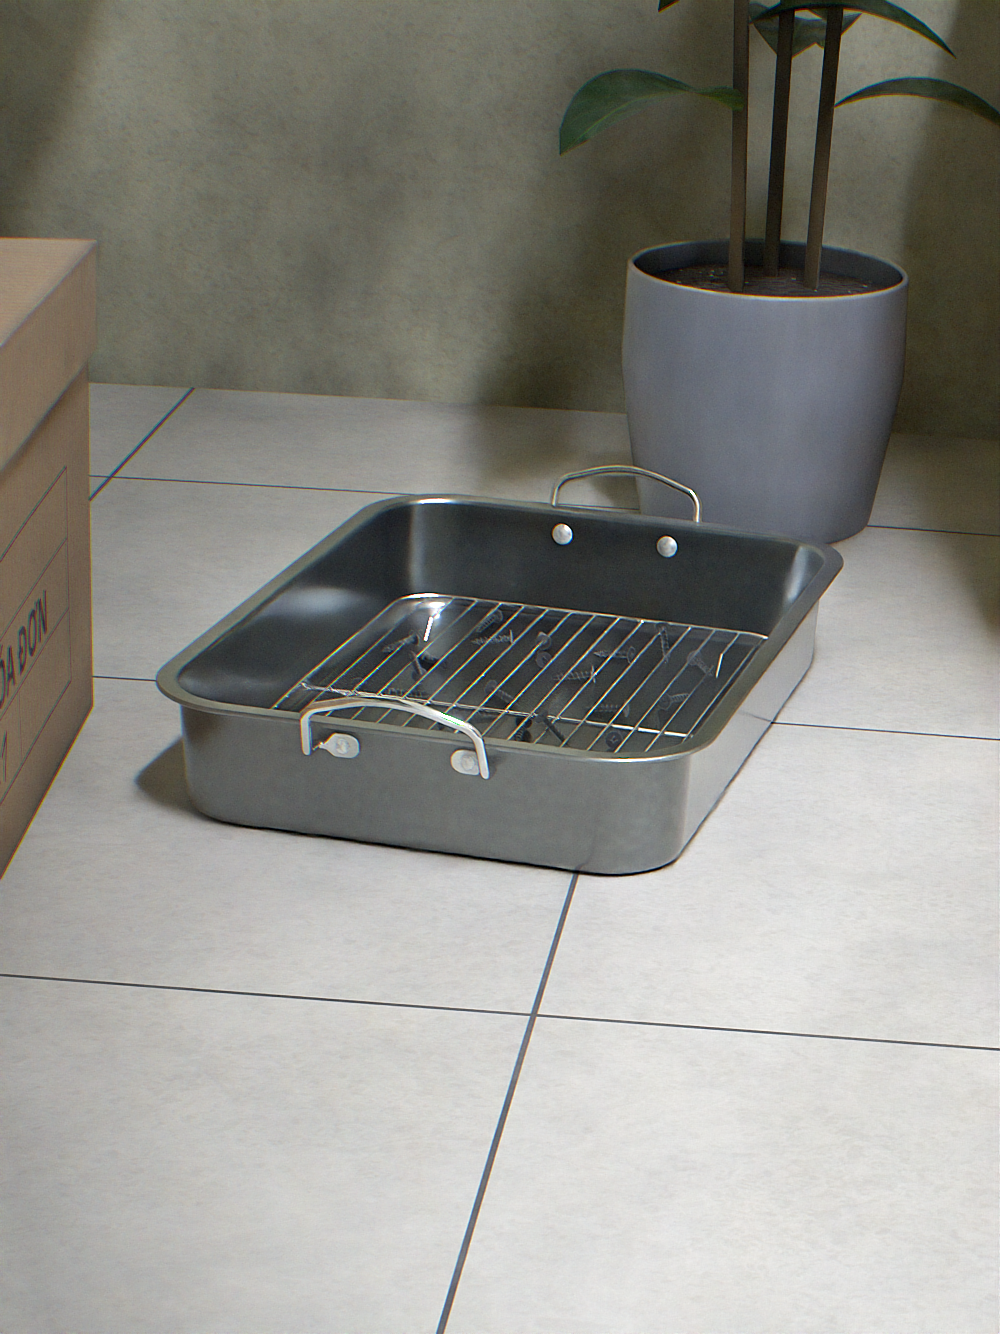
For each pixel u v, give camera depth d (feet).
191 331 7.745
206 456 7.256
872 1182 4.333
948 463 7.650
